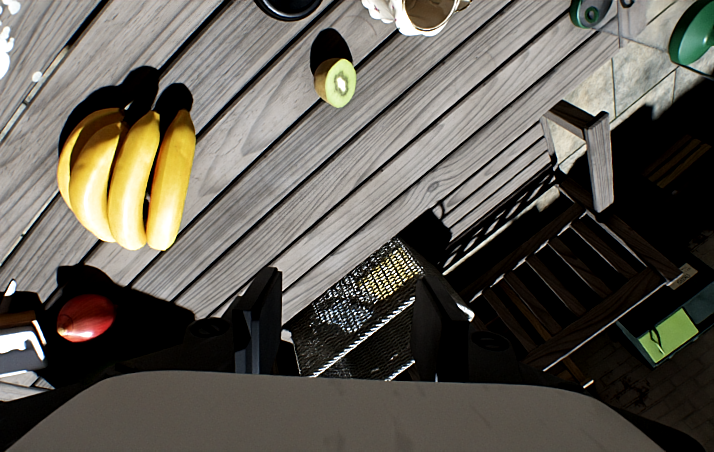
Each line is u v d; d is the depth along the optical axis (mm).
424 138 541
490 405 55
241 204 497
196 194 460
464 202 1145
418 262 1030
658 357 1727
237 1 341
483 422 50
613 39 551
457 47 469
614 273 2547
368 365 1310
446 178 616
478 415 52
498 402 56
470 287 1309
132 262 488
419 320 126
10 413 61
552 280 1183
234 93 398
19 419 60
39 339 464
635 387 2158
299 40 389
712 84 2045
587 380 1869
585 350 2424
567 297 1141
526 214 2154
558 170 1266
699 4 344
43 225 406
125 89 352
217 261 550
